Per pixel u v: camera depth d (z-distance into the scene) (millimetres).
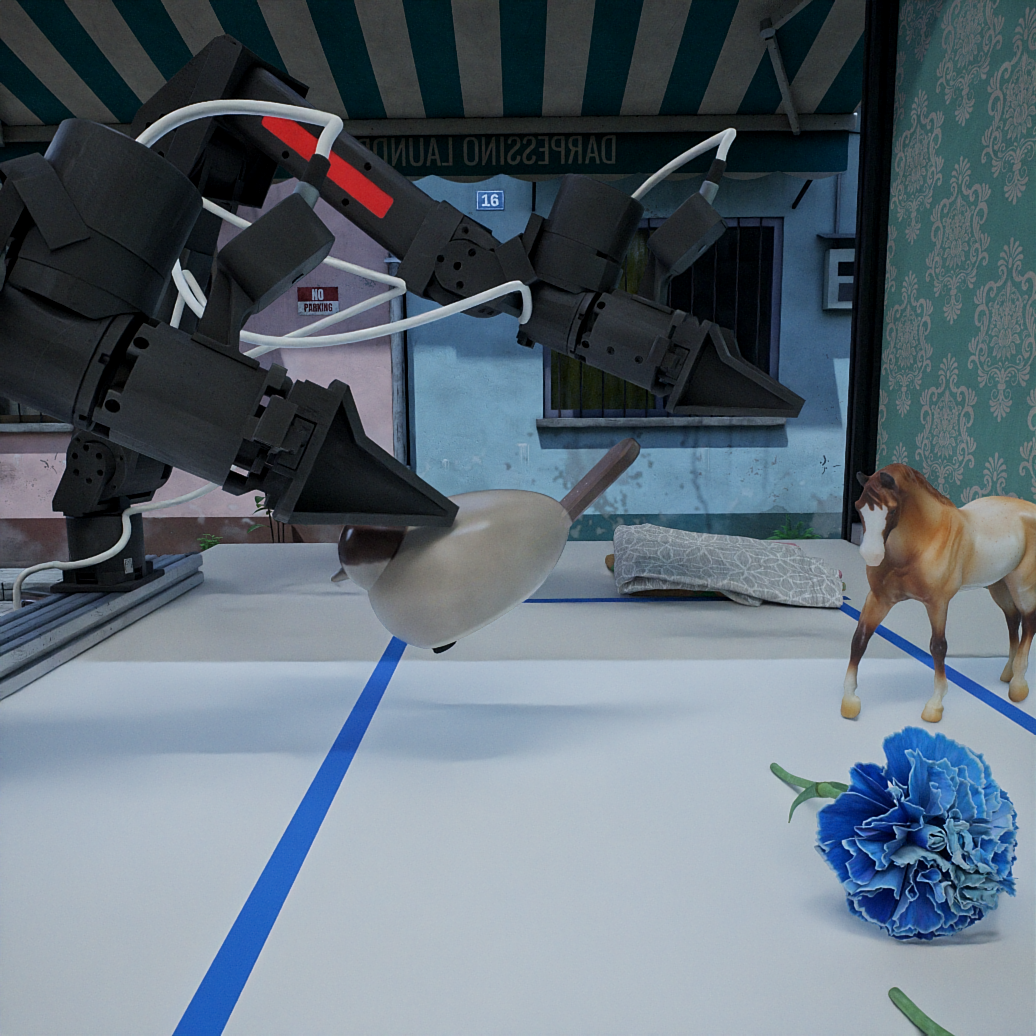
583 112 3179
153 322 357
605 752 447
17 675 548
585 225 562
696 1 2566
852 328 1070
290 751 452
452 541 381
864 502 437
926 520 460
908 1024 250
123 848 354
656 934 294
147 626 708
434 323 4878
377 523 359
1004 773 416
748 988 266
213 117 601
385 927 299
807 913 305
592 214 560
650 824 370
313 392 323
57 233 321
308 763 436
